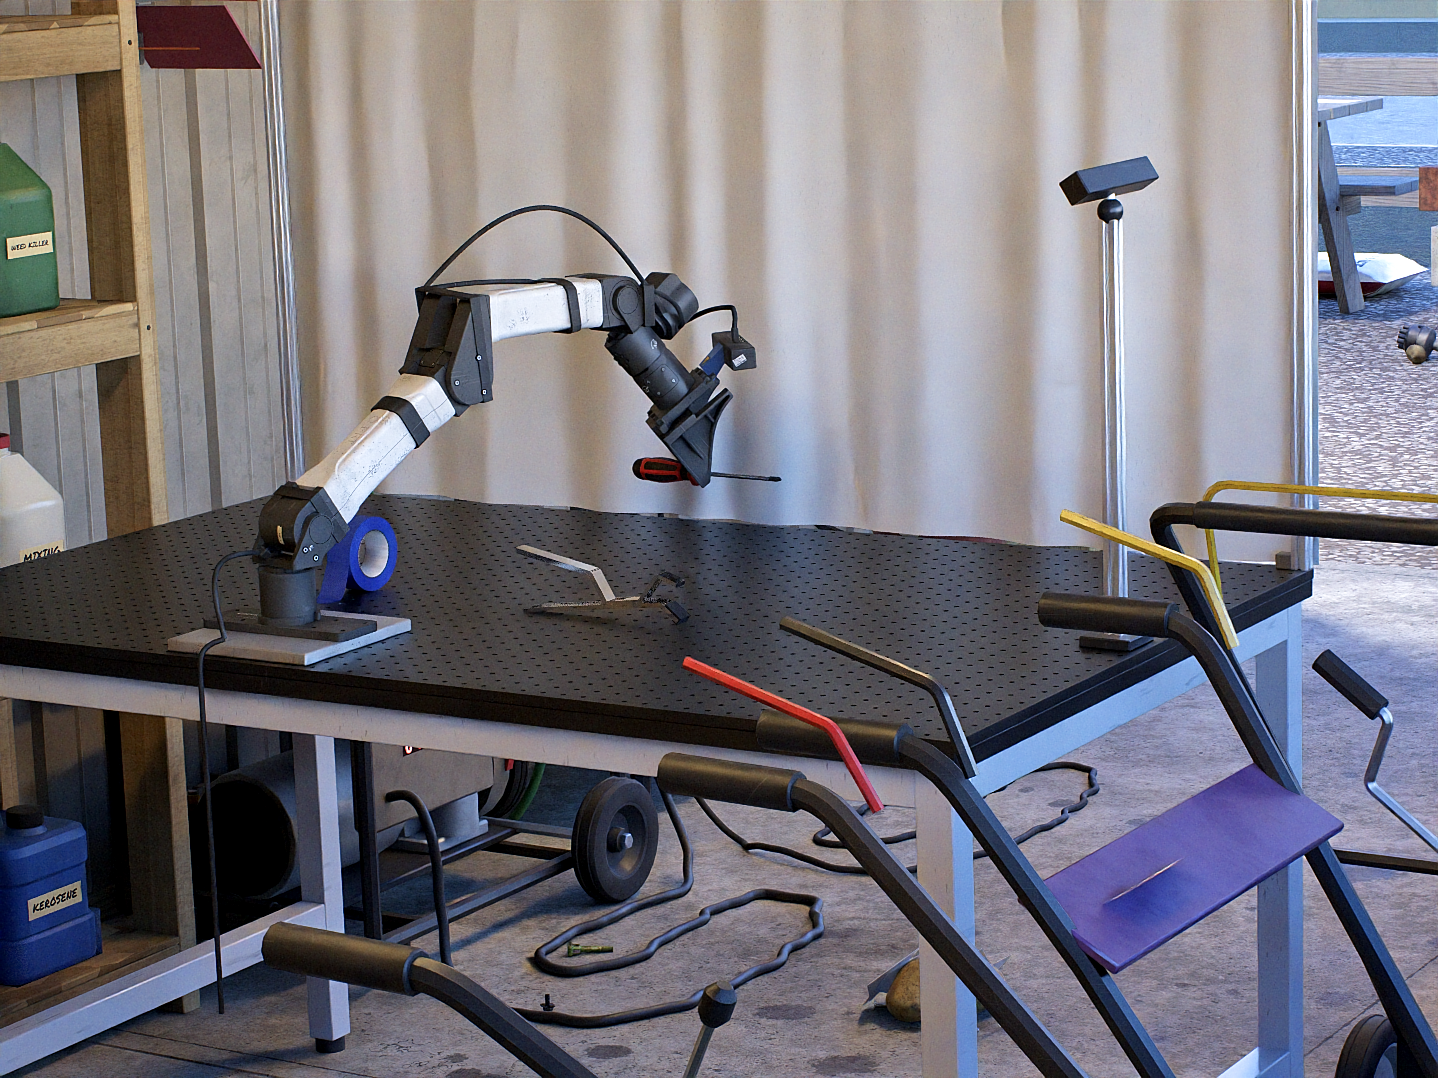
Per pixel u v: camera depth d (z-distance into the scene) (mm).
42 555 5053
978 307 4447
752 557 4429
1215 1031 5076
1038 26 4319
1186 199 4271
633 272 4279
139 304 5113
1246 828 3131
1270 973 4316
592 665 3878
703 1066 5006
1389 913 5593
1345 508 8878
